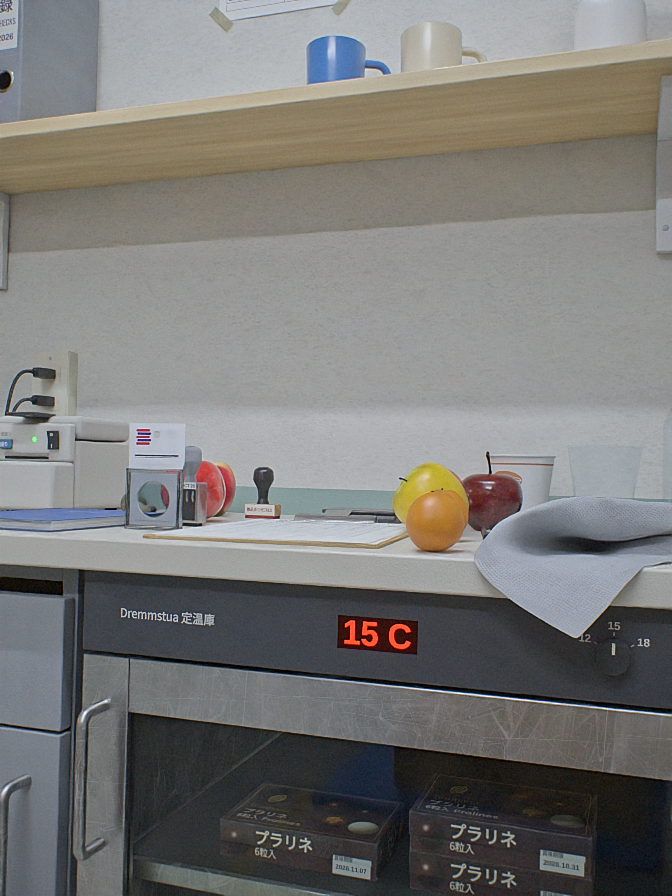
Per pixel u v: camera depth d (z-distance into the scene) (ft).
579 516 2.358
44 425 3.954
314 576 2.420
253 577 2.478
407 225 4.133
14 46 4.028
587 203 3.872
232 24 4.462
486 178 4.020
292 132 3.864
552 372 3.897
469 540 2.895
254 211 4.389
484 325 4.001
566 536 2.435
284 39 4.366
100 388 4.643
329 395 4.230
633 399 3.784
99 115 3.850
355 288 4.205
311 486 4.245
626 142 3.828
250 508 3.877
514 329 3.957
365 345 4.180
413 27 3.619
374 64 3.871
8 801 2.671
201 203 4.486
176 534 2.683
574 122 3.684
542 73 3.244
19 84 4.015
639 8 3.430
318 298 4.265
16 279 4.838
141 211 4.598
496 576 2.213
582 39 3.488
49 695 2.760
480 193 4.026
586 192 3.875
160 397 4.526
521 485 3.553
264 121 3.749
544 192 3.934
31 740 2.776
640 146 3.808
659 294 3.764
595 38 3.448
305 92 3.540
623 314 3.809
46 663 2.767
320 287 4.263
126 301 4.609
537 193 3.944
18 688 2.798
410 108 3.580
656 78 3.261
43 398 4.553
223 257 4.436
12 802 2.791
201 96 4.506
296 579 2.437
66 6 4.365
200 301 4.470
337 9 4.281
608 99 3.452
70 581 2.825
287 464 4.289
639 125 3.700
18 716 2.794
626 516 2.365
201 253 4.477
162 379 4.526
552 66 3.228
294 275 4.309
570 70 3.214
